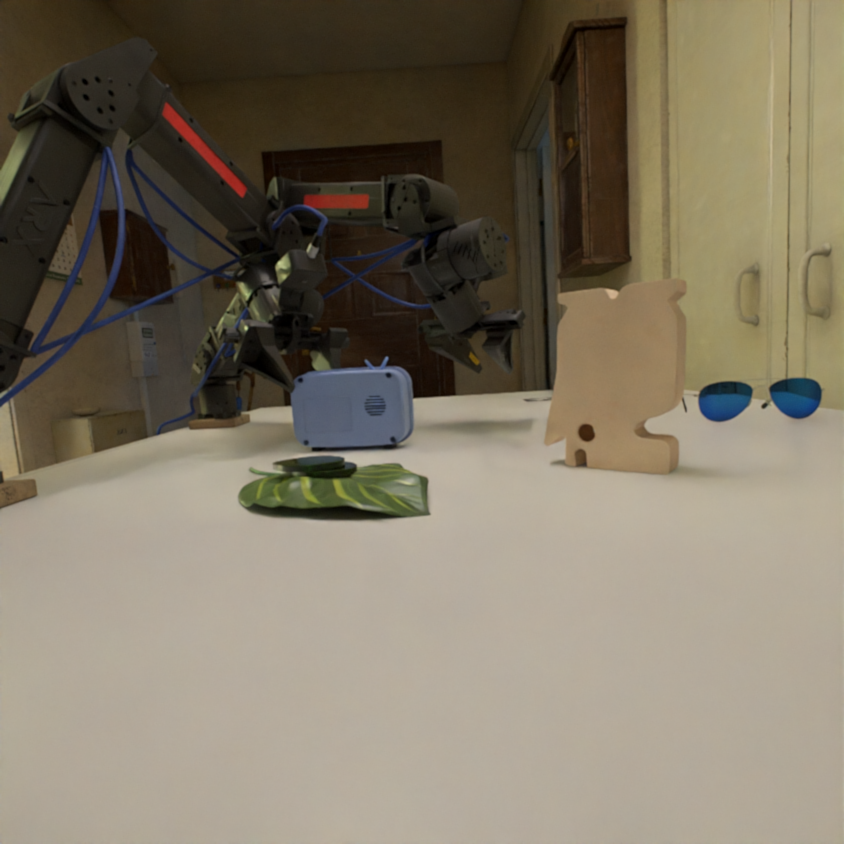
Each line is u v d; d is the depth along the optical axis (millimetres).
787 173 932
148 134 578
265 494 387
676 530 294
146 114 562
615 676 167
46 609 243
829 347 861
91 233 497
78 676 187
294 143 3405
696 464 447
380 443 616
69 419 2028
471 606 220
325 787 131
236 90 3369
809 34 859
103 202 2467
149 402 2764
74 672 189
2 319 475
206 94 3372
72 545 335
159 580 269
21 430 1867
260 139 3402
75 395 2185
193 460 629
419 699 162
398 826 119
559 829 115
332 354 678
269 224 697
